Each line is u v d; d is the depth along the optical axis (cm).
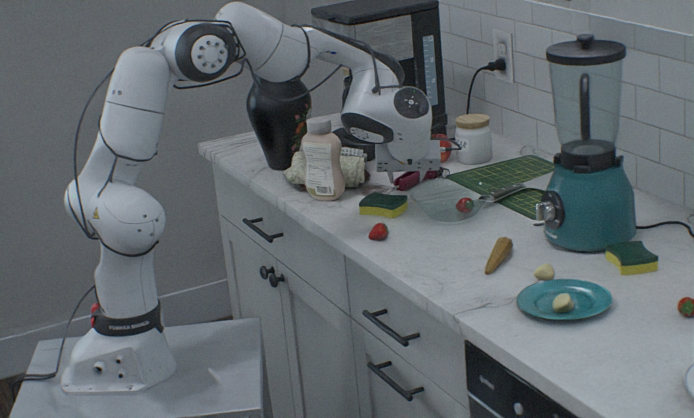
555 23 258.1
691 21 171.1
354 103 230.8
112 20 376.7
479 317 194.0
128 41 381.0
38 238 385.4
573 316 188.0
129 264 210.9
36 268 387.9
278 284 281.6
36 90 371.8
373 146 277.6
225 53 207.9
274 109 268.8
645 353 176.8
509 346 183.2
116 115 207.7
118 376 217.6
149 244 207.5
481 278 208.9
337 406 266.2
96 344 218.0
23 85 369.5
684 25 172.7
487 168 265.9
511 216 236.6
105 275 212.9
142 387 217.4
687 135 226.7
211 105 400.2
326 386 269.8
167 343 224.5
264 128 271.9
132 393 216.7
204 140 402.6
